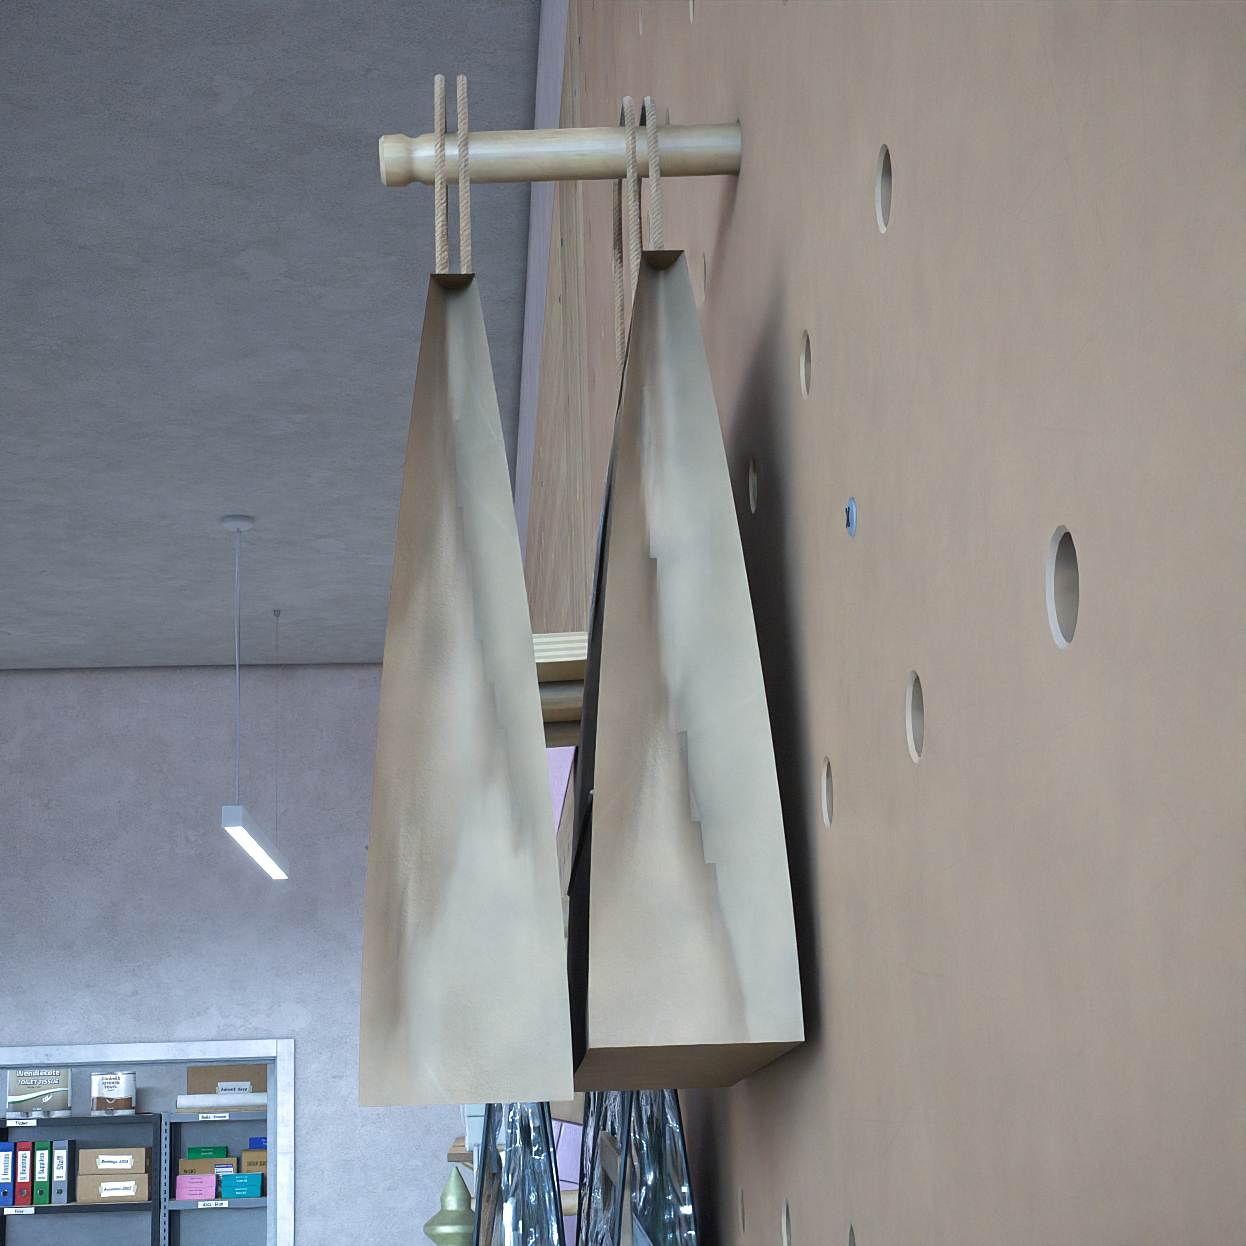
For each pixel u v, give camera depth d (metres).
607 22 1.233
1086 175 0.284
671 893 0.527
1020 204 0.318
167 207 4.152
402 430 5.588
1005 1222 0.339
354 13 3.432
